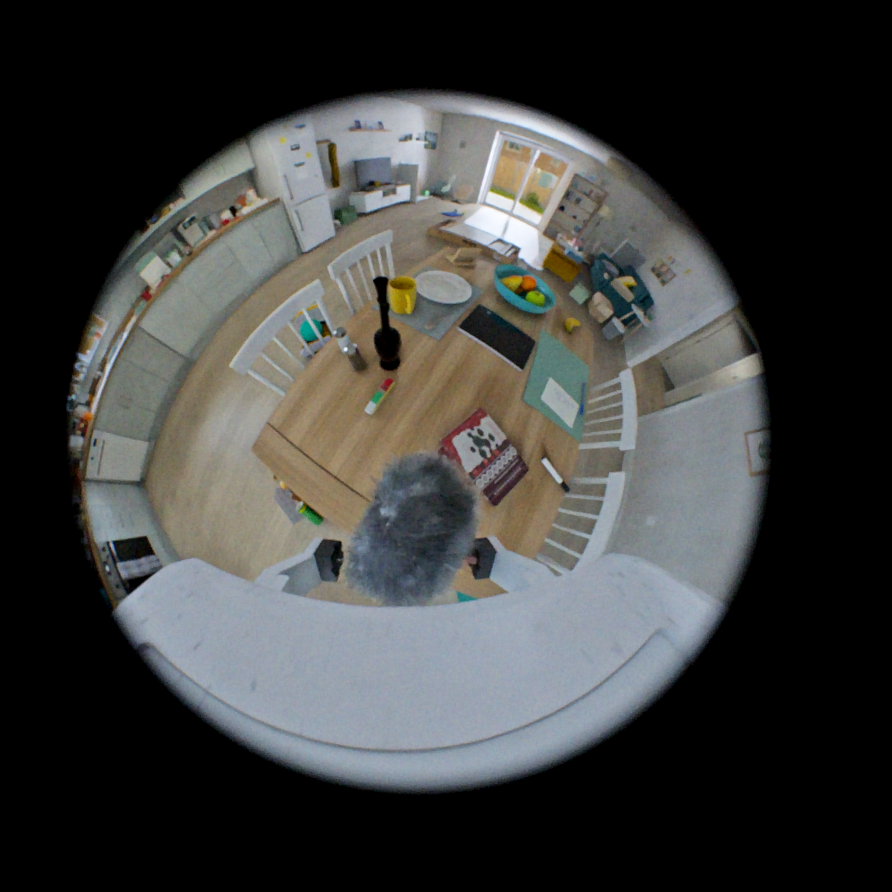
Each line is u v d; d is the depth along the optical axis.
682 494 0.566
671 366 1.699
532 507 0.433
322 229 1.421
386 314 0.303
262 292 1.406
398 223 1.831
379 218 1.869
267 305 1.364
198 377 1.165
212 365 1.200
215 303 1.032
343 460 0.423
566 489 0.433
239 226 0.642
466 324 0.513
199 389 1.144
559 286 1.776
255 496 1.048
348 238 1.672
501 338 0.514
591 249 1.873
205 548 0.891
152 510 0.805
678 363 1.511
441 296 0.531
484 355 0.504
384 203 1.818
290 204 0.827
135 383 0.536
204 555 0.874
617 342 1.702
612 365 1.566
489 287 0.577
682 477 0.609
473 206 2.361
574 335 0.575
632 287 1.302
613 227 1.170
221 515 0.980
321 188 0.878
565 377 0.517
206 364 1.197
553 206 1.624
